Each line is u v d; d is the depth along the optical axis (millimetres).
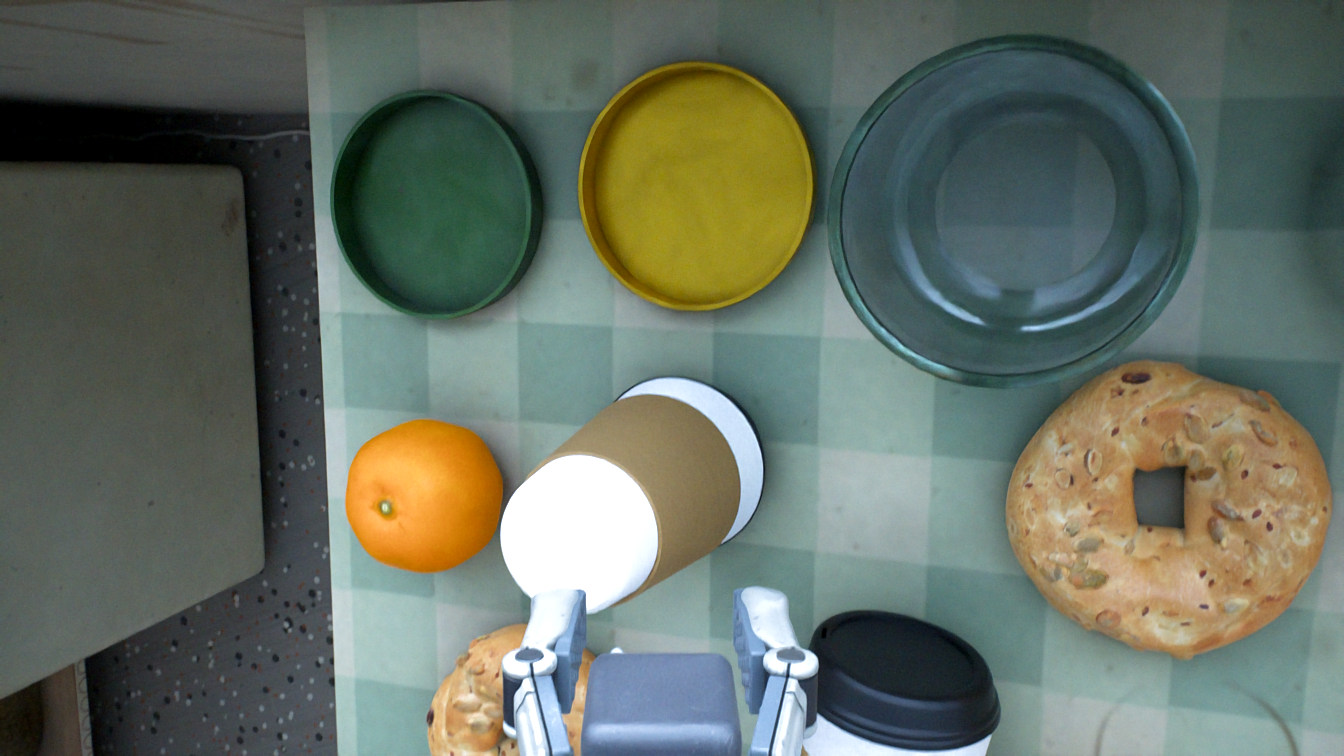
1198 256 361
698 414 383
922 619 410
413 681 487
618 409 379
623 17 410
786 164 397
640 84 401
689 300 417
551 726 220
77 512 1230
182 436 1370
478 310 448
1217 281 361
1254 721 378
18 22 589
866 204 392
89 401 1236
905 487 404
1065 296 376
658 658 181
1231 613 348
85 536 1243
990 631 402
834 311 402
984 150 377
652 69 409
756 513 424
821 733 367
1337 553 362
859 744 357
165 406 1341
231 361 1442
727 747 161
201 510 1409
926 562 406
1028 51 368
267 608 1603
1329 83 342
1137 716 391
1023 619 398
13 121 1611
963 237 383
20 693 1572
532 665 243
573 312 435
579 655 267
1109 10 358
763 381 414
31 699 1600
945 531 402
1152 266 366
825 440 410
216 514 1435
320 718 1603
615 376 434
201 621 1646
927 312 391
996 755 409
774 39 393
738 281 410
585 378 438
